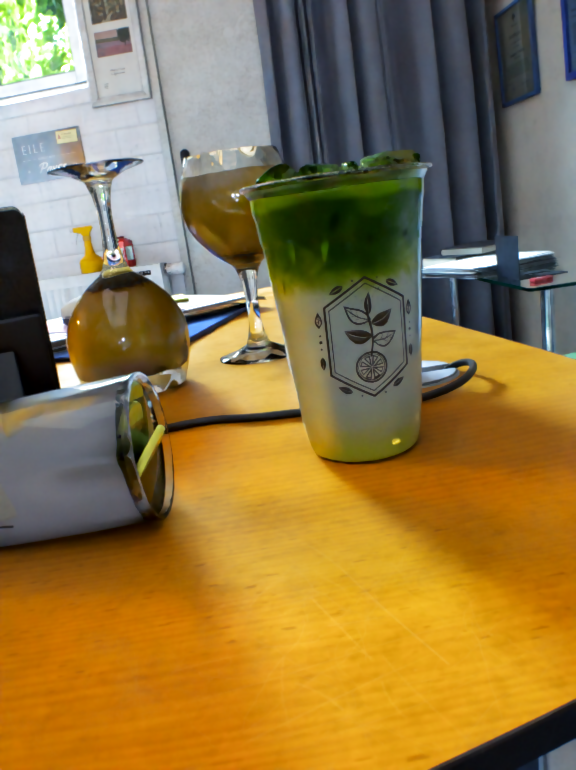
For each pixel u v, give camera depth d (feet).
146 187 9.587
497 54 8.178
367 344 1.064
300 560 0.856
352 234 1.006
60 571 0.915
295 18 8.591
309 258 1.033
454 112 8.291
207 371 2.037
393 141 8.442
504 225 9.006
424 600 0.733
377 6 8.059
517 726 0.540
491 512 0.908
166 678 0.664
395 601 0.739
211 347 2.422
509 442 1.144
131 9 8.900
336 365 1.082
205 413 1.587
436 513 0.929
